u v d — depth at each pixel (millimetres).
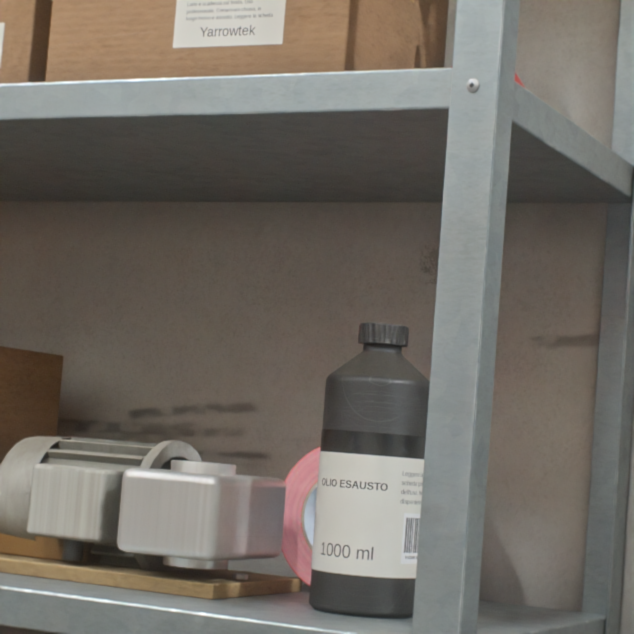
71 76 1387
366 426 1277
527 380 1540
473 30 1155
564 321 1530
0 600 1287
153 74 1354
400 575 1274
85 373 1762
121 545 1341
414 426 1286
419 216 1607
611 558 1441
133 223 1755
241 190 1605
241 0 1326
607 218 1509
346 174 1466
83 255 1779
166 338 1721
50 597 1266
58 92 1315
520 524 1528
